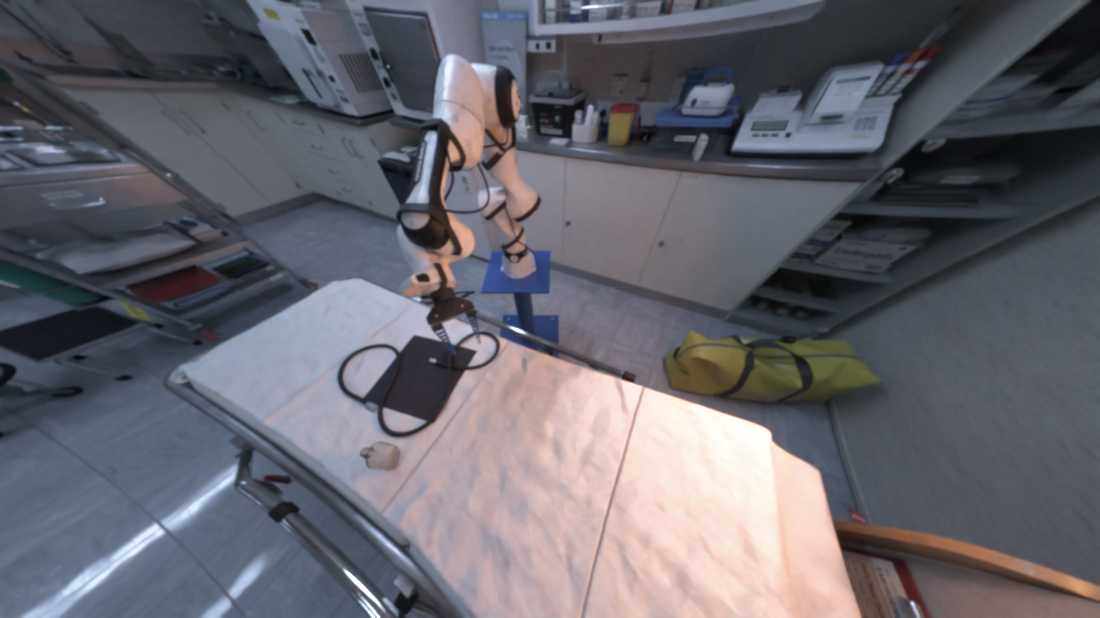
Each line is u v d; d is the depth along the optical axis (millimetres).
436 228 460
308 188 3003
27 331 1559
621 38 1156
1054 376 886
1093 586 433
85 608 1068
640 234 1557
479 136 547
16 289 1451
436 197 460
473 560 511
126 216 2534
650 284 1799
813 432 1306
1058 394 869
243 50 2234
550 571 475
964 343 1056
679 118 1197
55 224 2370
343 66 1773
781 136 1109
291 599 1008
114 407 1522
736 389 1278
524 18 1402
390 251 2447
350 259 2373
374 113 2040
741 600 415
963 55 972
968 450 947
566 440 626
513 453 633
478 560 509
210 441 1375
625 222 1544
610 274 1901
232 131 2505
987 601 485
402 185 2088
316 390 794
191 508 1206
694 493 505
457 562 515
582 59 1500
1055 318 932
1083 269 943
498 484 592
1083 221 996
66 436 1443
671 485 520
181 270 1717
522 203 890
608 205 1515
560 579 465
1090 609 431
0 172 1255
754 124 1162
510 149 761
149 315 1948
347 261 2353
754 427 561
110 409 1517
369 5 1430
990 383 967
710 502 492
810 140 1073
